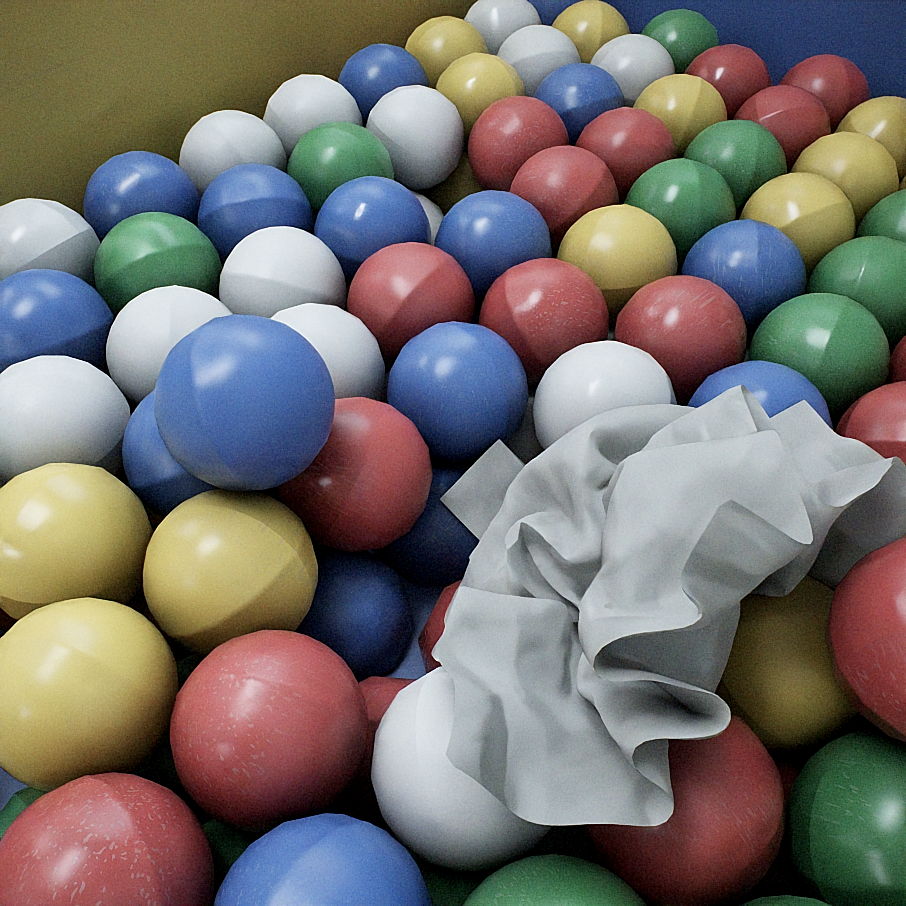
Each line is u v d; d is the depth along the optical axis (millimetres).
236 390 346
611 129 623
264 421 349
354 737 331
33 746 317
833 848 303
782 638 339
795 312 486
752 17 811
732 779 300
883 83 770
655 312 485
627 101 721
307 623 416
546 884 279
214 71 686
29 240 516
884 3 735
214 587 359
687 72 727
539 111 632
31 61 573
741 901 358
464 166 693
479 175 653
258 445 352
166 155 690
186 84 672
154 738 342
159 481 411
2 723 319
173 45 647
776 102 657
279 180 563
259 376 348
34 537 366
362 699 347
